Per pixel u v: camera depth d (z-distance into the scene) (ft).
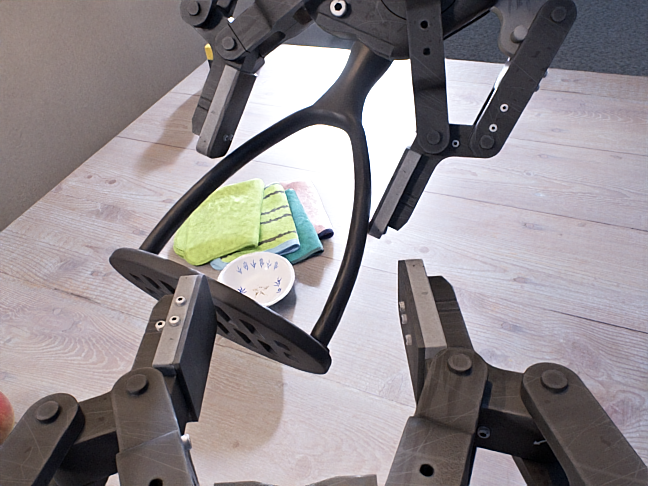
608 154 2.168
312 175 2.270
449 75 2.768
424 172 0.697
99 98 3.079
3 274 2.020
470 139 0.662
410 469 0.316
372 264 1.864
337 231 2.003
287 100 2.753
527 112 2.448
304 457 1.395
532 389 0.374
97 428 0.400
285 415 1.486
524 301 1.683
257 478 1.368
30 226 2.215
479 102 2.551
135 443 0.367
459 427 0.354
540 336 1.585
